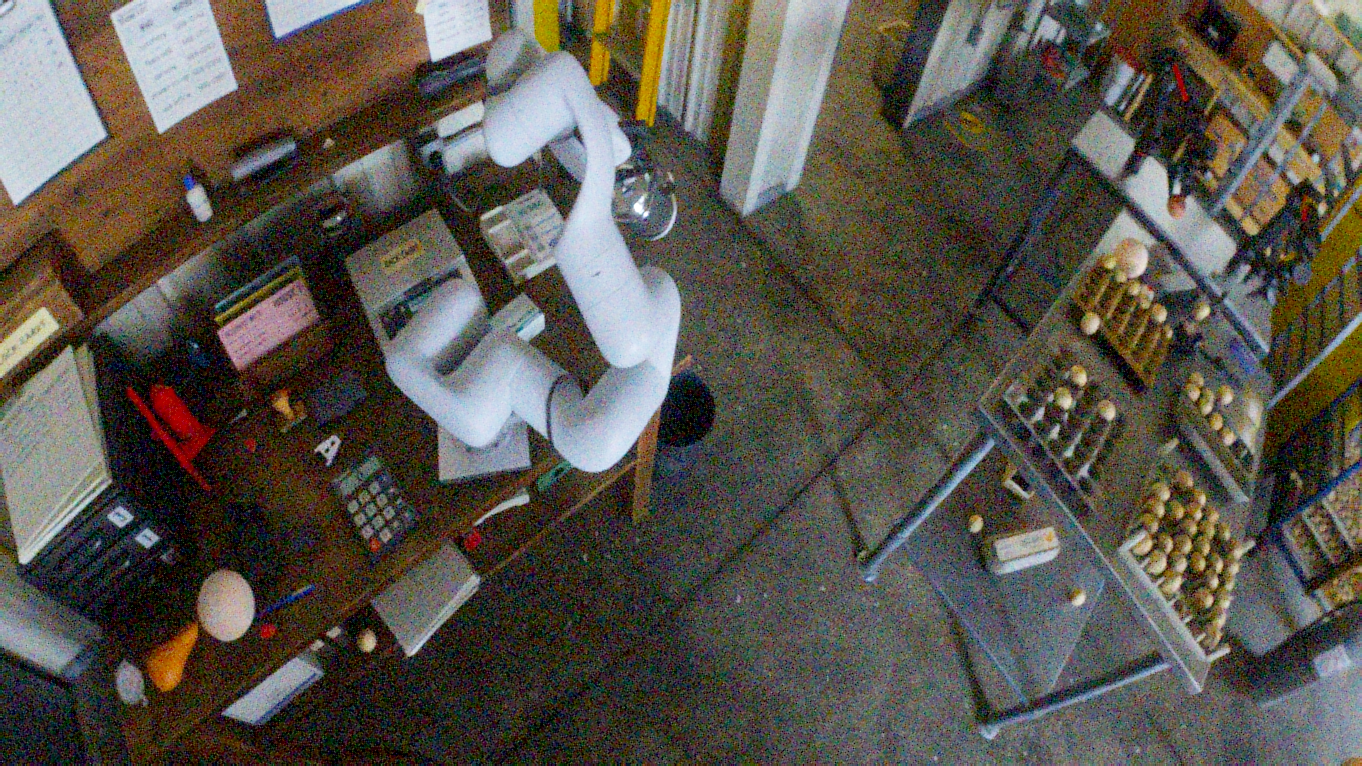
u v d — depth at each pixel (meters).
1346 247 1.828
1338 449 1.829
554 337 1.210
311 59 0.943
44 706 1.038
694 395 1.872
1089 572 1.673
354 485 0.972
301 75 0.947
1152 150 1.661
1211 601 0.939
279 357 1.025
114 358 0.787
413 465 1.034
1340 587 1.745
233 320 0.971
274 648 0.829
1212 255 1.624
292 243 1.188
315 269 1.209
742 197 2.513
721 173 2.667
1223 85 3.179
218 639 0.811
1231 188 1.725
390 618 1.174
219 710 0.772
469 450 1.039
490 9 1.159
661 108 2.809
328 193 1.189
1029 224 2.034
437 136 1.258
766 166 2.484
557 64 0.605
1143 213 1.654
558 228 1.317
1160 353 1.319
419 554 0.958
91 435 0.656
